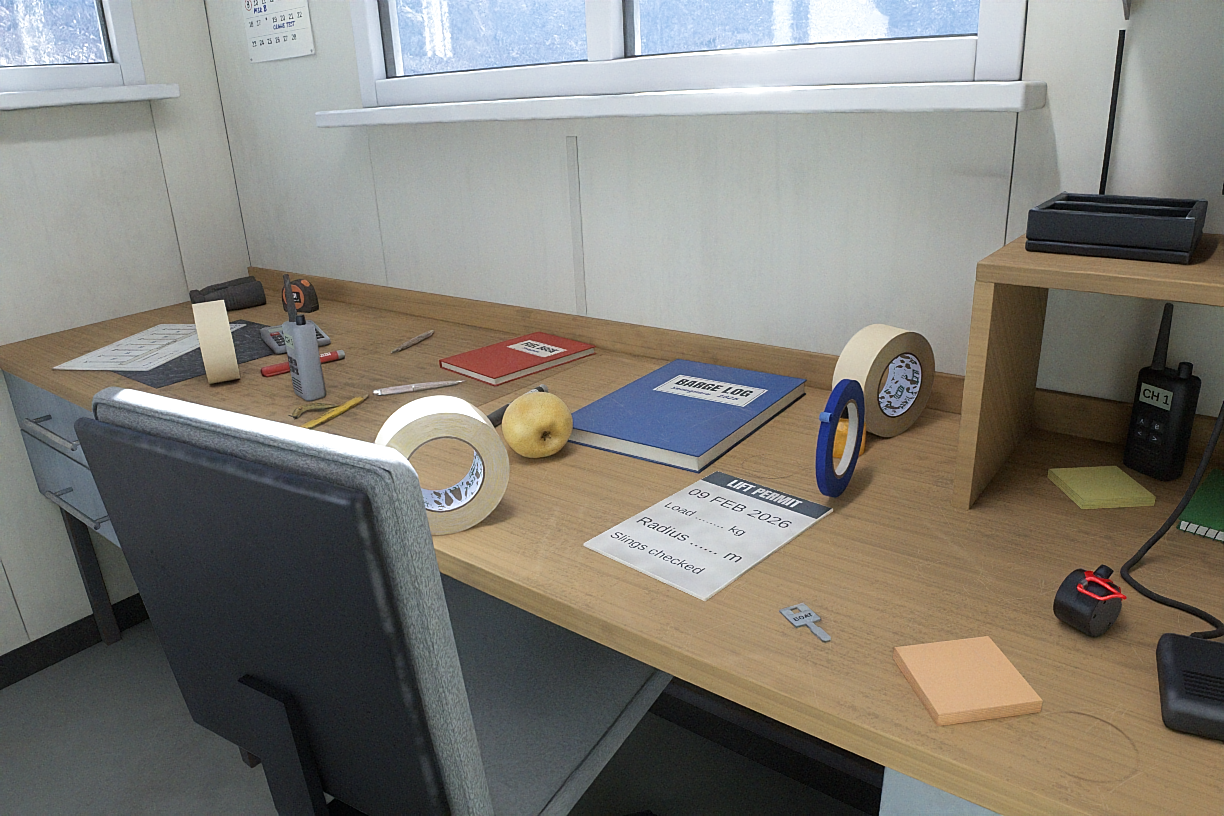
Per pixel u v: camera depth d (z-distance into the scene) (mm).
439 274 1645
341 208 1777
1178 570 717
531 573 771
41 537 1804
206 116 1922
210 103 1923
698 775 1490
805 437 1034
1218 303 652
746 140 1158
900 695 592
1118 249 746
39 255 1702
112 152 1776
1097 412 973
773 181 1152
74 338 1690
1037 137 934
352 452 644
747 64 1114
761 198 1172
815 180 1115
